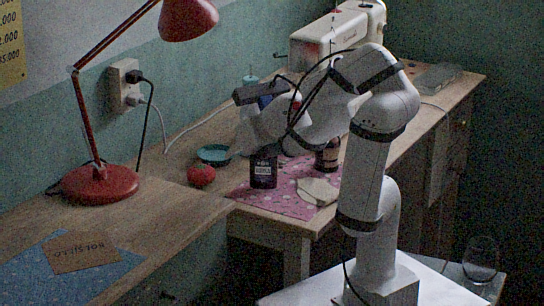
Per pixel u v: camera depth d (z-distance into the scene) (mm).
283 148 1998
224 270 2211
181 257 2033
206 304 2268
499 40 3038
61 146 2202
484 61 3087
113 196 2125
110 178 2184
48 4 2059
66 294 1811
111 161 2378
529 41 2993
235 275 3080
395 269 2044
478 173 3236
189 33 2106
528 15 2967
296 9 3045
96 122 2292
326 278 2156
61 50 2128
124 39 2313
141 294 1931
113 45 2282
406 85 1853
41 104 2113
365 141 1783
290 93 1991
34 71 2070
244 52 2822
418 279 2020
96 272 1880
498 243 3293
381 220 1894
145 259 1926
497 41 3043
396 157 2481
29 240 1982
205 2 2133
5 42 1972
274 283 3271
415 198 2888
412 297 2024
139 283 1916
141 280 1892
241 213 2223
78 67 2050
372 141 1779
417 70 3035
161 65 2469
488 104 3133
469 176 3256
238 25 2759
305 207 2234
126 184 2167
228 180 2347
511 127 3122
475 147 3208
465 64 3122
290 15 3020
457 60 3131
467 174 3257
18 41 2003
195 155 2465
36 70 2075
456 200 3313
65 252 1939
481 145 3195
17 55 2010
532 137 3100
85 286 1836
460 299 2094
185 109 2613
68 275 1868
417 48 3186
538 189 3154
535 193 3164
